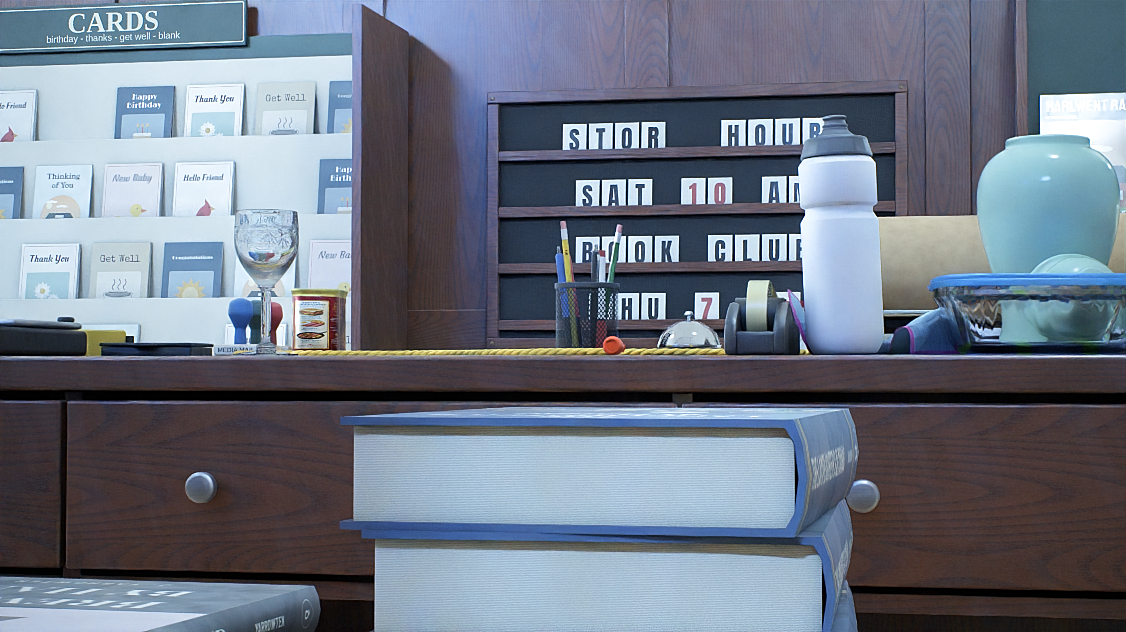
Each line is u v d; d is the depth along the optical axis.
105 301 4.001
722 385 1.829
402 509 0.595
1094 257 2.053
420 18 4.106
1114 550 1.753
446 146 4.085
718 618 0.576
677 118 3.956
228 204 4.054
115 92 4.194
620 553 0.582
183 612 0.736
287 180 4.049
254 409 1.921
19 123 4.219
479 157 4.070
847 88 3.875
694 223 3.941
